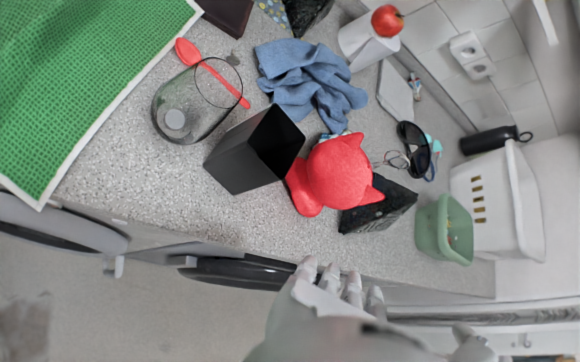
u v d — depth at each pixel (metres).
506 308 1.245
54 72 0.322
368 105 0.777
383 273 0.698
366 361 0.050
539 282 1.130
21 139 0.290
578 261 1.037
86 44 0.353
